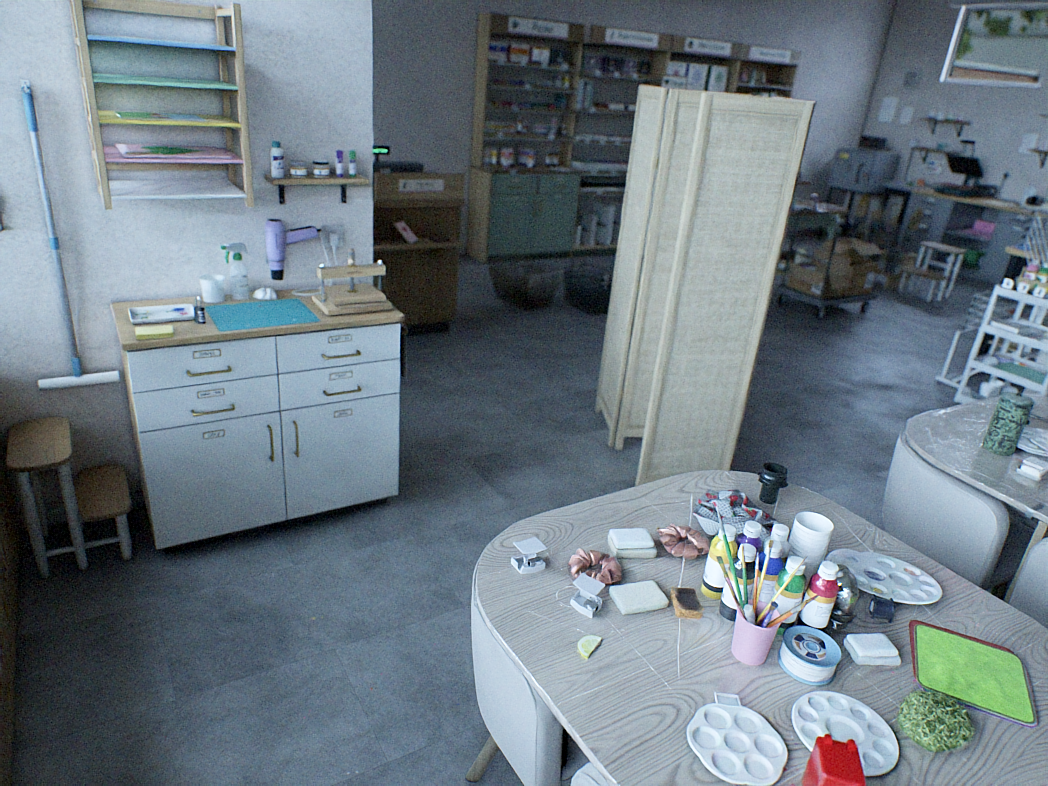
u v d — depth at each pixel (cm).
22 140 228.8
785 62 800.9
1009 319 435.6
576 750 150.0
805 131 269.7
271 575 262.3
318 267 264.9
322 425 273.1
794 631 139.2
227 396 250.2
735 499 180.1
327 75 266.3
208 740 198.5
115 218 250.1
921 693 127.6
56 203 239.8
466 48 641.9
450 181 462.1
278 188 273.2
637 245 332.5
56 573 254.4
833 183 912.9
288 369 257.5
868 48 892.5
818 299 605.1
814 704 128.5
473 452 356.5
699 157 264.3
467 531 296.2
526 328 531.3
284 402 261.7
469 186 695.5
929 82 865.2
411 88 631.4
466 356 471.6
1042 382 406.9
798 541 152.4
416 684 221.9
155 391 237.3
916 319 633.7
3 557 227.3
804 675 133.1
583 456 361.5
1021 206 756.0
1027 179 792.0
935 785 115.5
